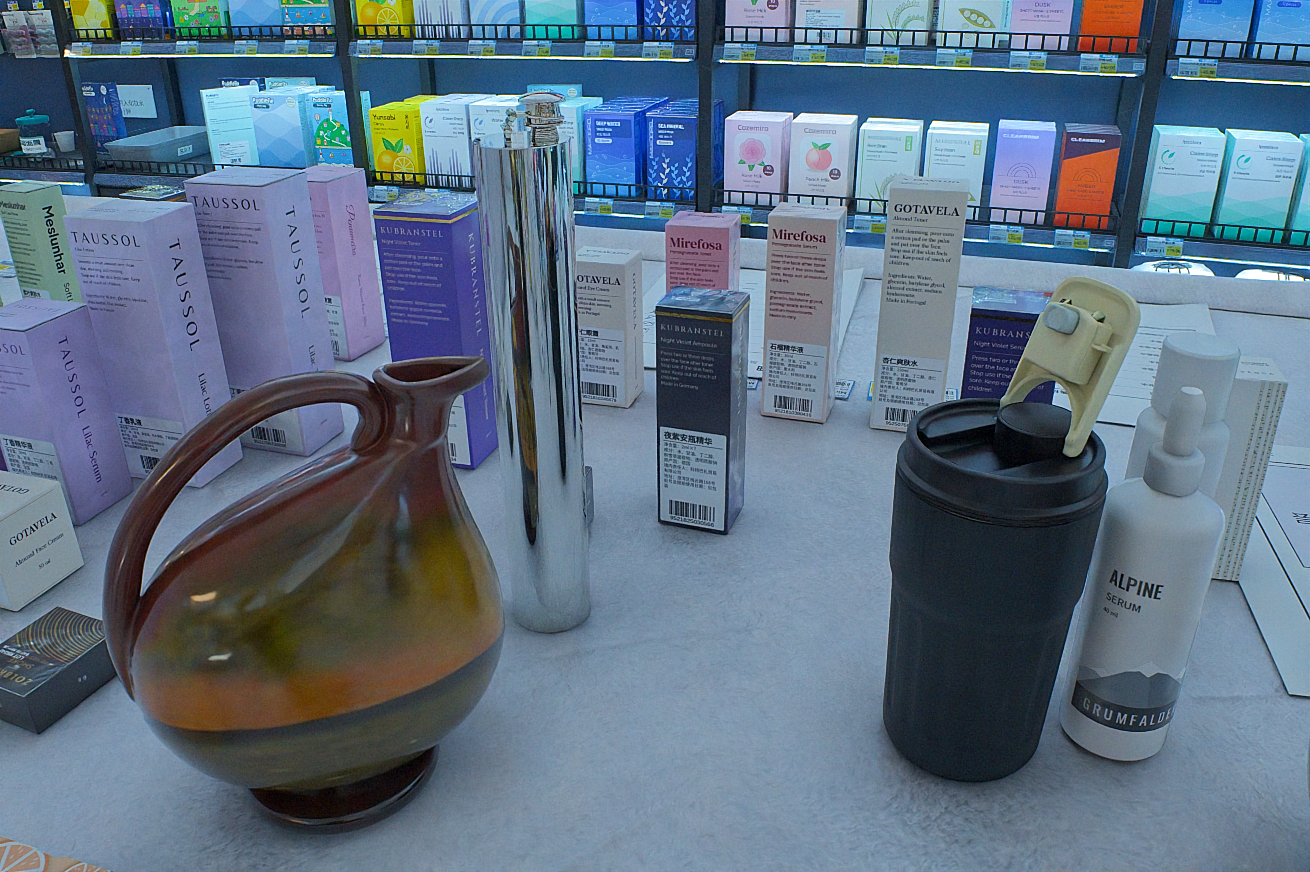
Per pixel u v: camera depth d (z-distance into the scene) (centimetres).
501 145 44.4
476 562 42.1
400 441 39.3
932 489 39.0
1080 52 197.3
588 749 46.9
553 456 50.4
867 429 76.9
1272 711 48.1
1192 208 204.5
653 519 65.5
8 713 47.9
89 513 65.8
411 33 238.7
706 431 60.9
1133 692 43.4
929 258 70.3
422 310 67.4
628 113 233.5
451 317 67.0
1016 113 241.2
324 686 39.0
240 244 67.7
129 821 43.0
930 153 216.0
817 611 56.3
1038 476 38.1
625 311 77.2
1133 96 229.0
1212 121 228.6
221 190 66.4
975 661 40.8
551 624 54.6
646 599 57.6
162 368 66.1
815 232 71.8
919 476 39.7
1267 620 54.3
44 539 58.0
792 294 74.2
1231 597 56.7
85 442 64.8
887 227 70.2
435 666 41.2
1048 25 198.9
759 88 257.5
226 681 38.0
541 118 44.6
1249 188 199.6
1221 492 55.8
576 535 53.1
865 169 221.9
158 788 44.8
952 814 43.0
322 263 87.1
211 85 306.6
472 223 66.8
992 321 55.9
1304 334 94.2
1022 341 55.8
